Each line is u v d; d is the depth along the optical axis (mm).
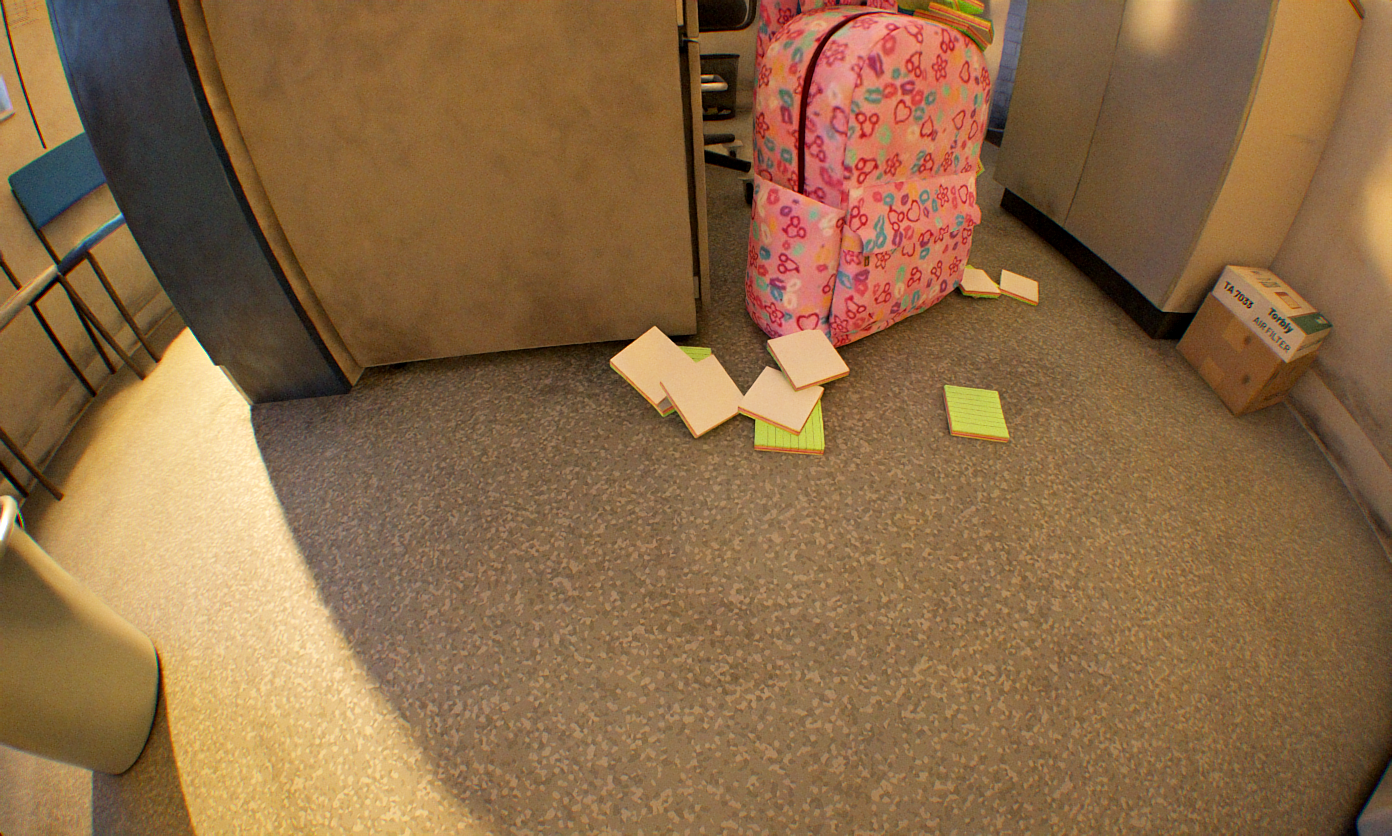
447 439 508
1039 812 204
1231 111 312
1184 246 476
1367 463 264
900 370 569
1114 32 472
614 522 427
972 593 351
